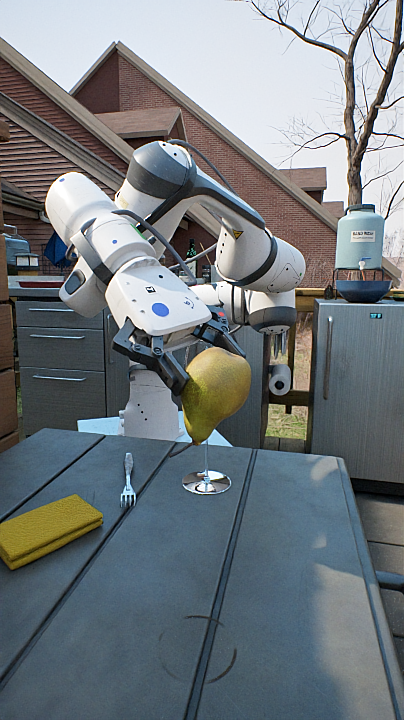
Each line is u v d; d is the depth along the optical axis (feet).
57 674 1.090
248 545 1.628
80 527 1.656
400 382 5.577
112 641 1.191
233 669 1.108
